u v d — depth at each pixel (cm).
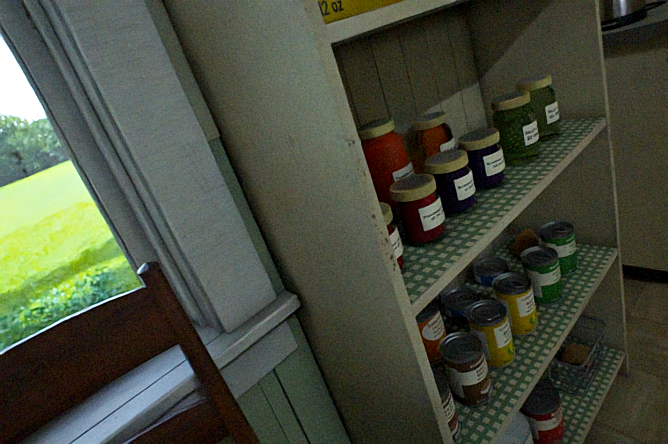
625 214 136.6
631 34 110.5
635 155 126.2
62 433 57.2
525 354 81.7
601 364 112.1
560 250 96.4
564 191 105.0
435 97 97.0
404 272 59.0
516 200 68.0
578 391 107.2
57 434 57.3
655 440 100.9
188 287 68.9
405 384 58.4
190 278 64.6
